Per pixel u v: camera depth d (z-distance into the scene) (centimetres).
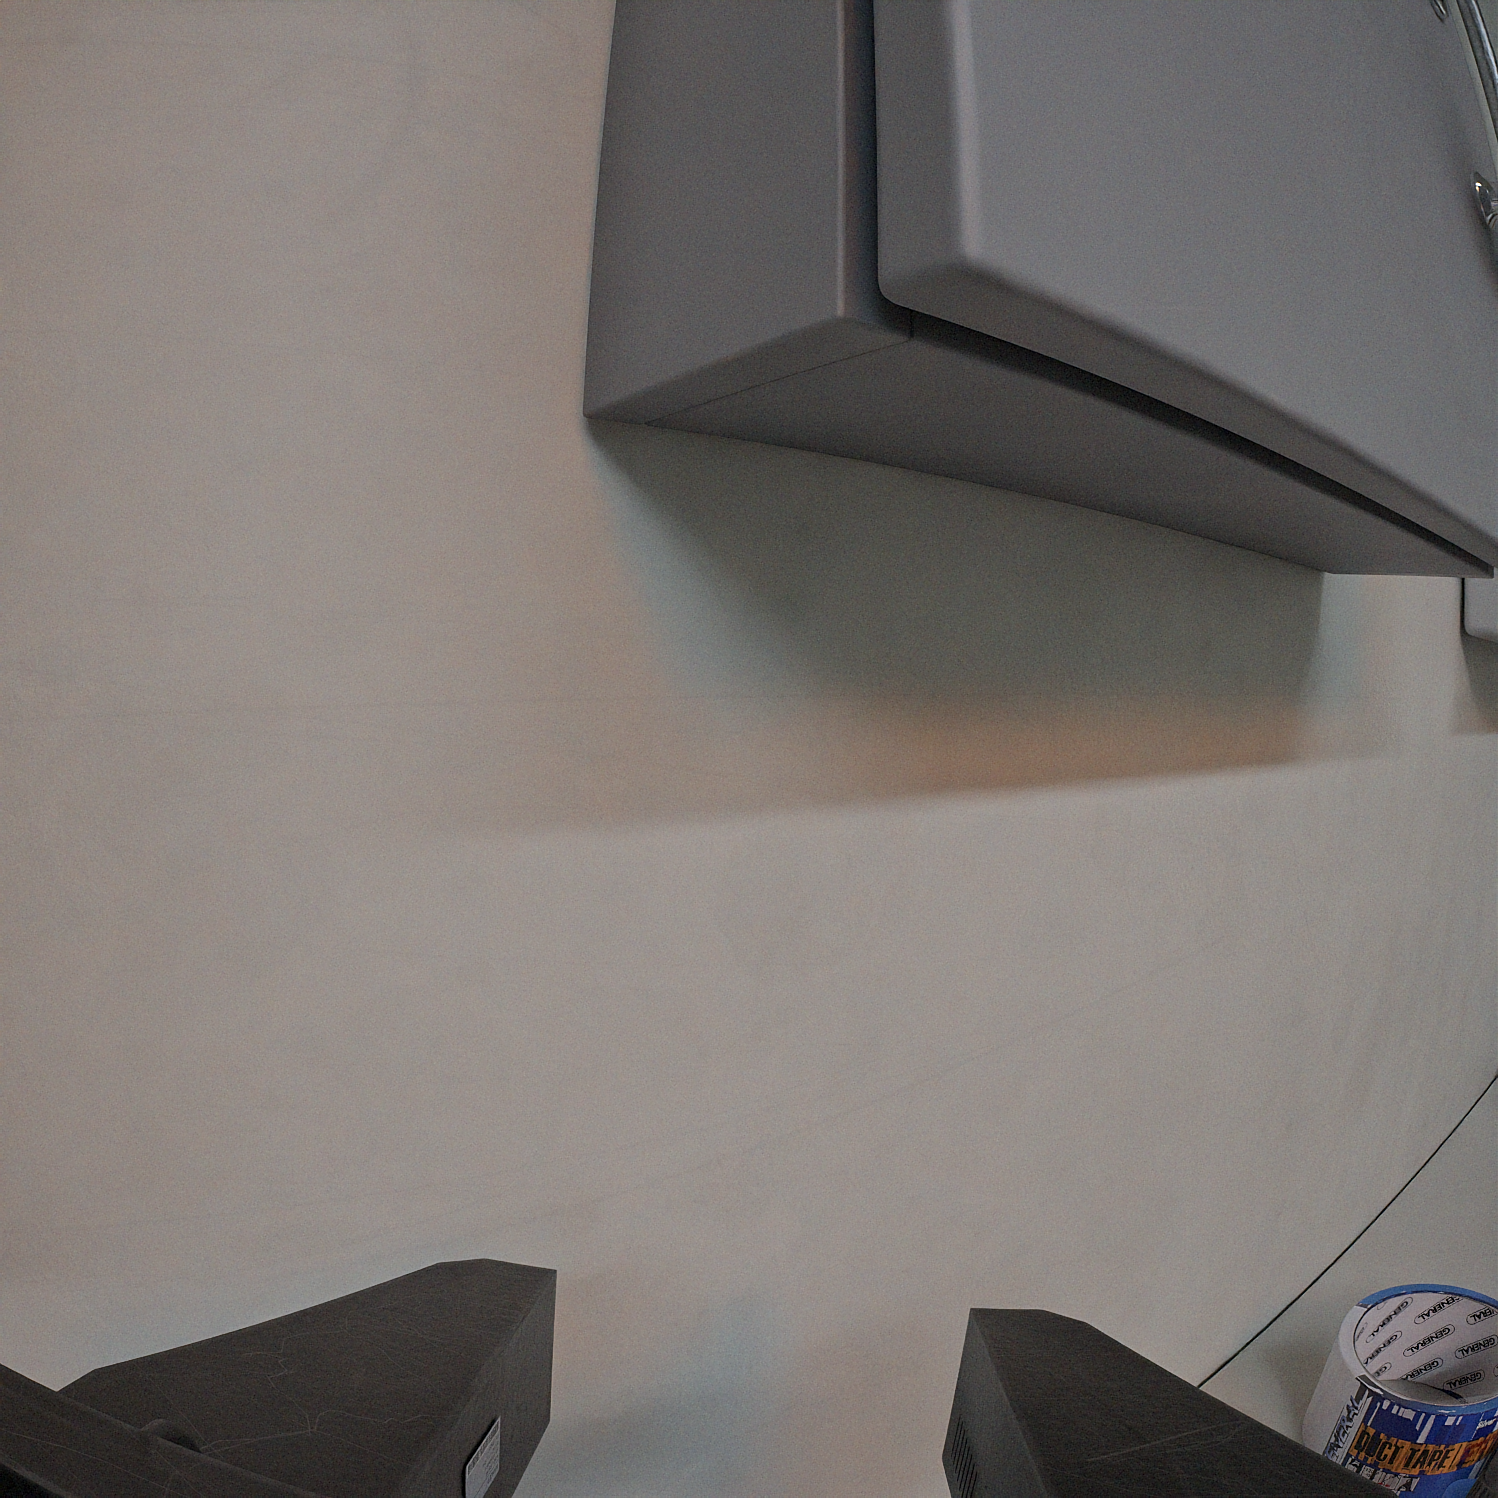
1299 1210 40.9
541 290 16.6
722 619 19.4
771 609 20.0
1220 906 31.2
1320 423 14.6
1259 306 13.3
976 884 24.1
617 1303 19.6
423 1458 7.1
